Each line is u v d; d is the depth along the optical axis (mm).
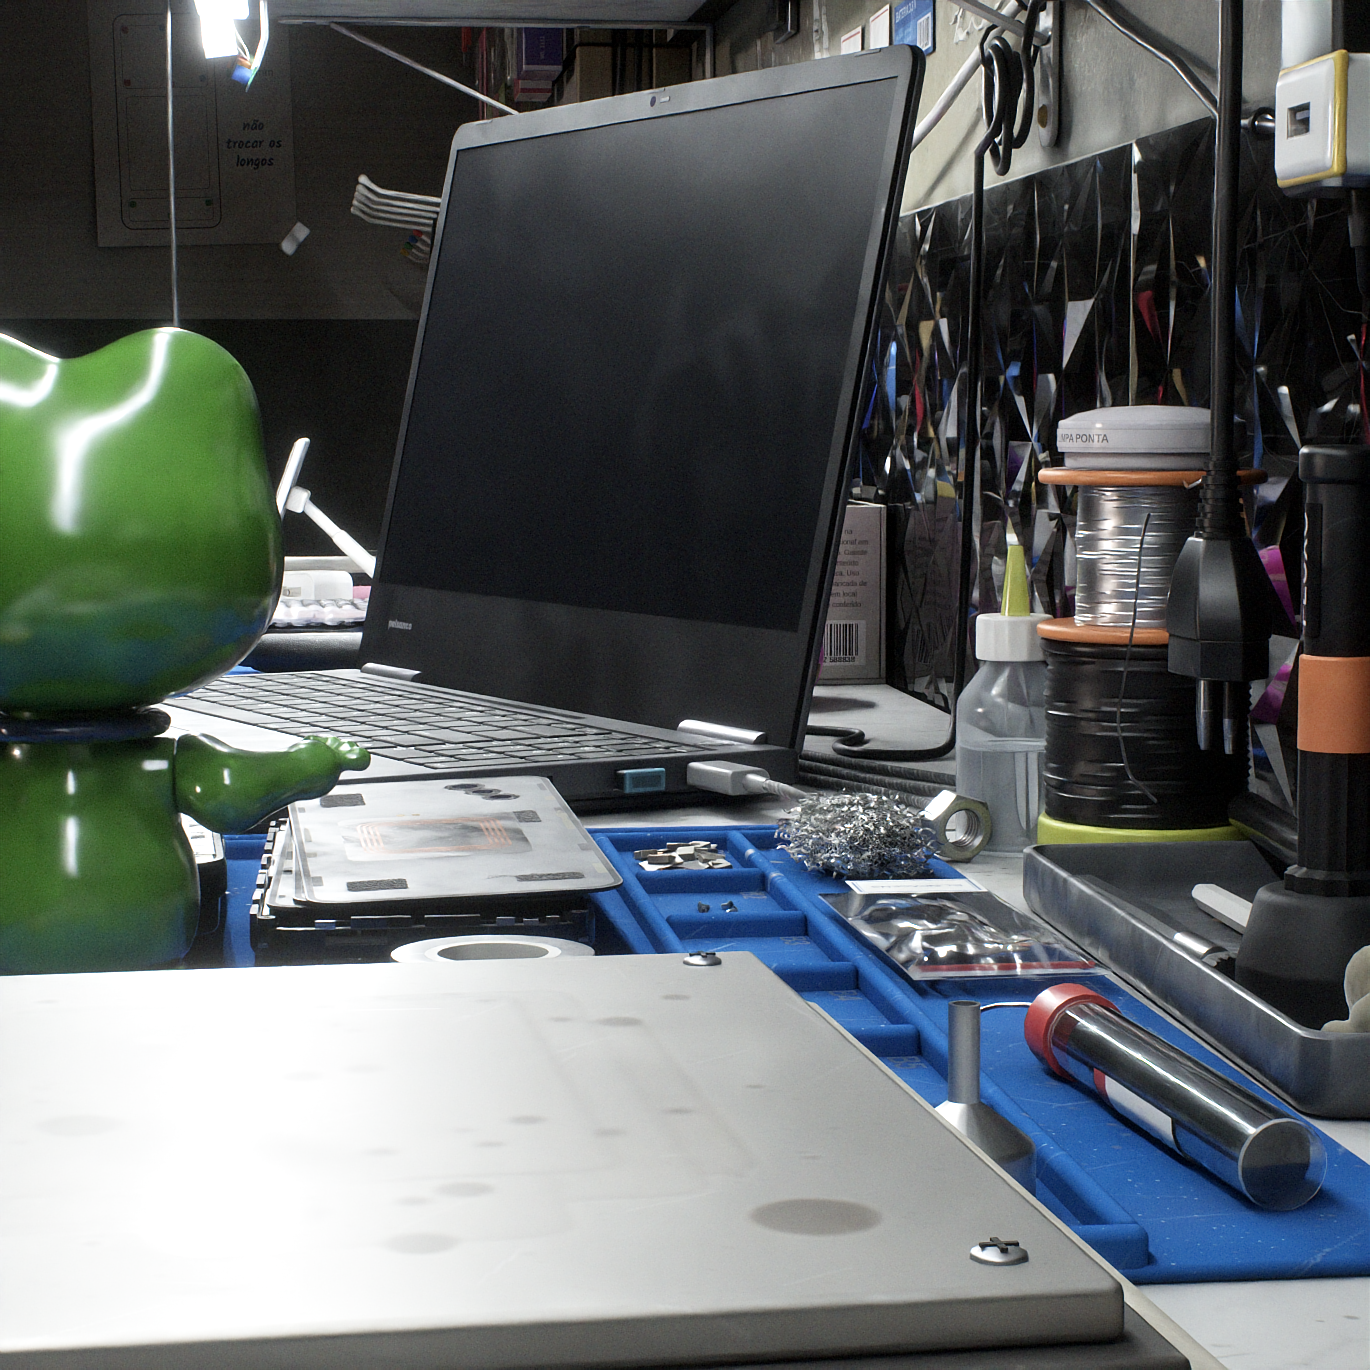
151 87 3210
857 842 824
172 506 589
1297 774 865
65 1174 264
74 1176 263
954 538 1318
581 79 2219
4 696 597
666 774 1001
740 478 1081
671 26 2100
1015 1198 255
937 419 1350
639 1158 269
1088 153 1113
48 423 594
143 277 3229
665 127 1171
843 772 1085
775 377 1072
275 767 616
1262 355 891
